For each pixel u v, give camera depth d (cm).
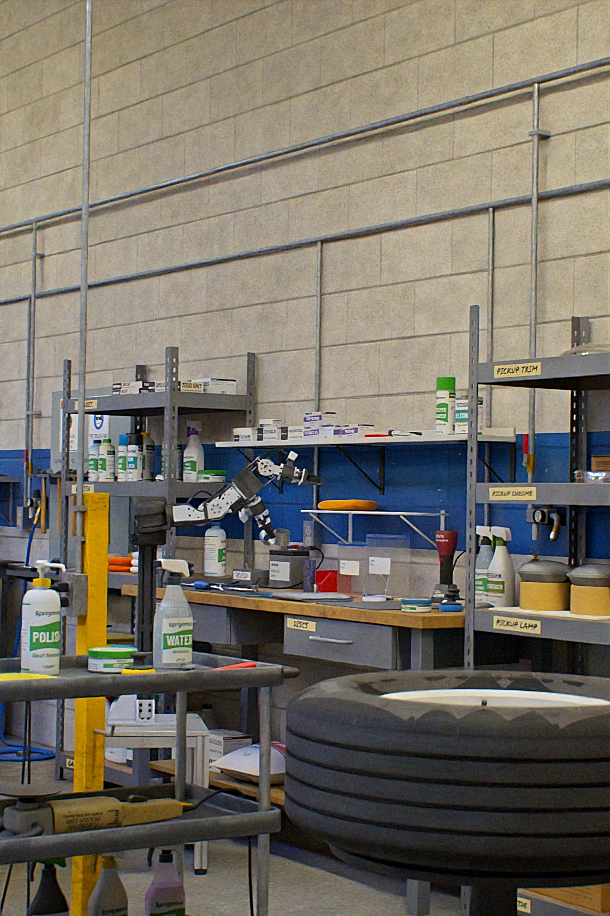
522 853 244.2
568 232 548.4
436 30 606.3
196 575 697.1
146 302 771.9
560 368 481.3
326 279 657.5
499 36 578.4
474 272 585.9
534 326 553.4
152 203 769.8
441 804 246.9
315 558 658.7
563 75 544.4
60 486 817.0
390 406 622.4
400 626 519.6
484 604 533.1
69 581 448.3
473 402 511.3
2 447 892.8
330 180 657.0
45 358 854.3
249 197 703.8
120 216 794.1
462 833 245.9
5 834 371.4
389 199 626.2
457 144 595.1
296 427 641.3
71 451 823.4
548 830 244.3
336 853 271.5
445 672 303.2
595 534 534.9
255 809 393.4
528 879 251.6
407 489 613.0
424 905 510.4
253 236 700.6
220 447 717.2
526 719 247.5
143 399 687.8
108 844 359.6
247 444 654.5
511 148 571.9
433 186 605.4
